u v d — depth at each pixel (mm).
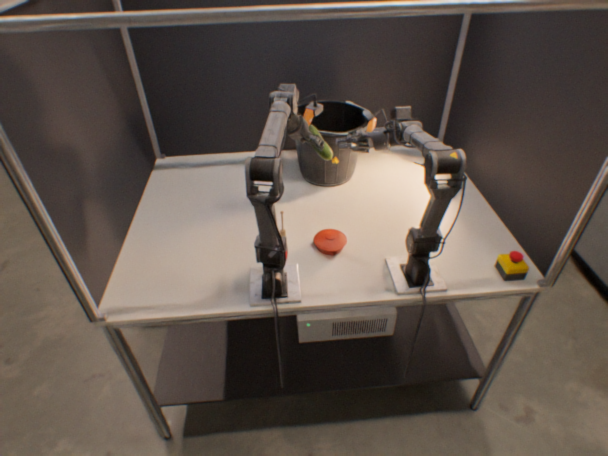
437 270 1271
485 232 1434
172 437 1682
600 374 1864
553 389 1813
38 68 968
